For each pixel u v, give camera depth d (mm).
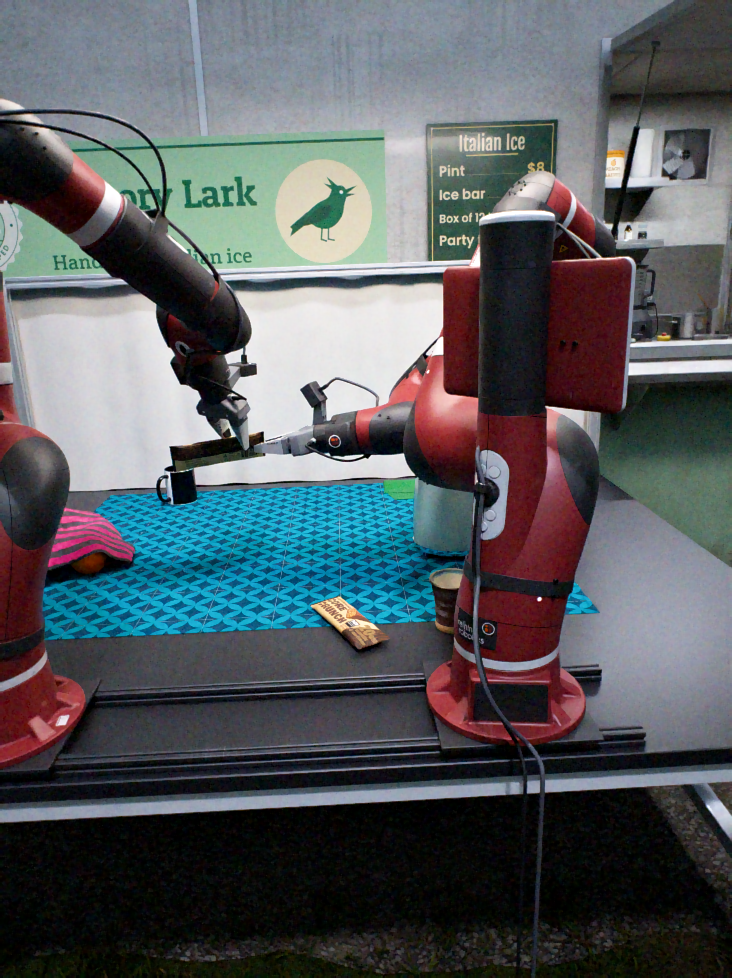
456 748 833
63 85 2055
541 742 832
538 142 2107
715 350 2304
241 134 2100
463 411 931
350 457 2086
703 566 1381
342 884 1525
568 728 847
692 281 4283
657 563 1404
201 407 1332
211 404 1309
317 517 1758
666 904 1445
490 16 2019
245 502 1903
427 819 1702
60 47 2026
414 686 995
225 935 1414
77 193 849
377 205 2158
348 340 1989
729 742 862
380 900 1482
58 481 851
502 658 840
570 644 1107
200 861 1601
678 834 1626
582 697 904
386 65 2052
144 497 1985
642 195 4068
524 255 731
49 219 867
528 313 749
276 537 1628
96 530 1490
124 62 2040
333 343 1982
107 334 1957
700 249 4229
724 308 4204
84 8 1999
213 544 1598
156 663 1097
